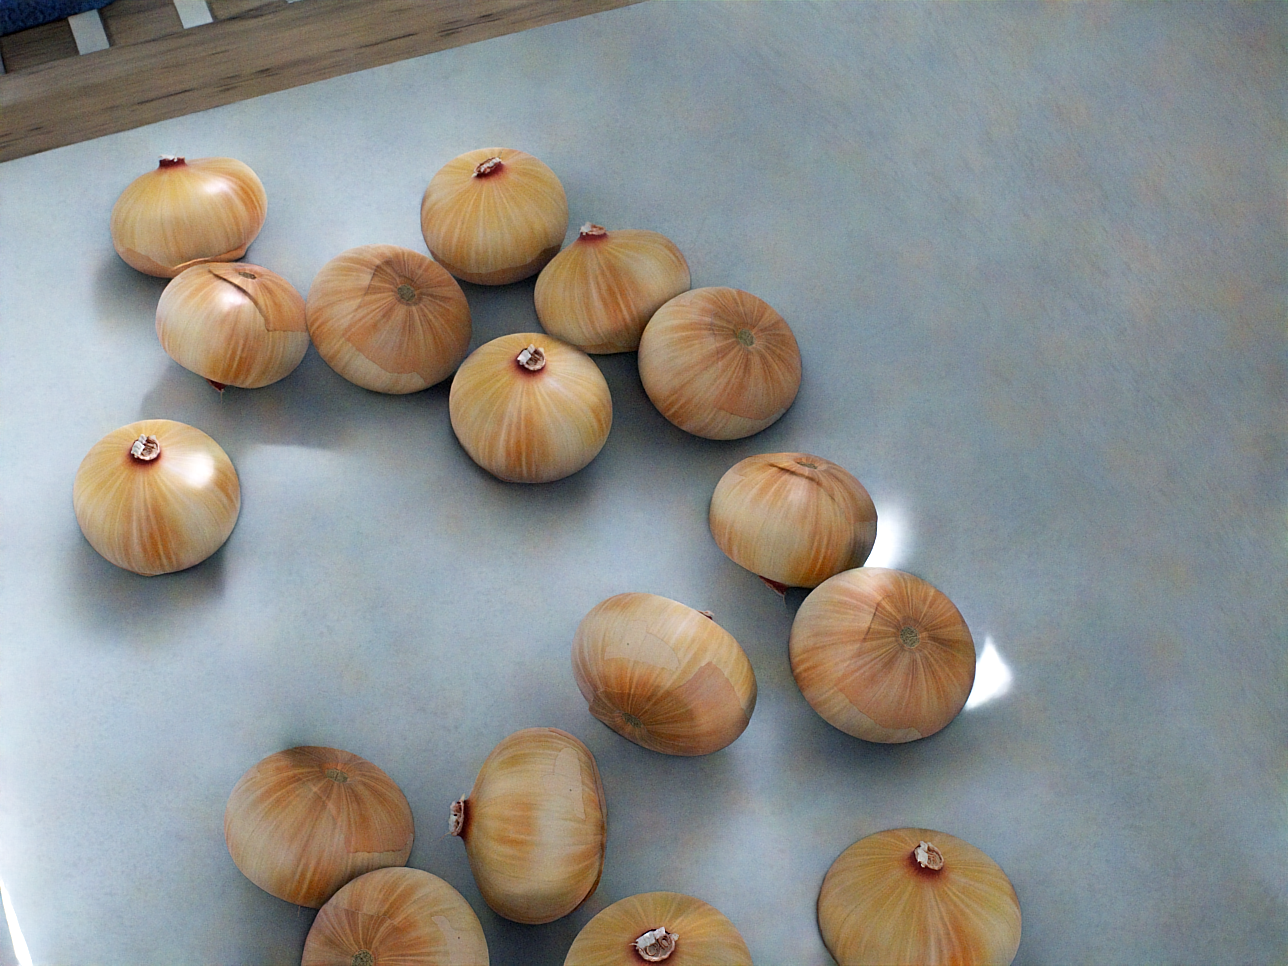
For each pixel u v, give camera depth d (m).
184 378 1.324
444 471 1.272
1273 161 1.022
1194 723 1.123
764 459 1.187
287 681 1.180
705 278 1.362
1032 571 1.203
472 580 1.221
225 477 1.209
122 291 1.371
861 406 1.289
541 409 1.225
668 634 1.091
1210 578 1.123
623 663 1.093
